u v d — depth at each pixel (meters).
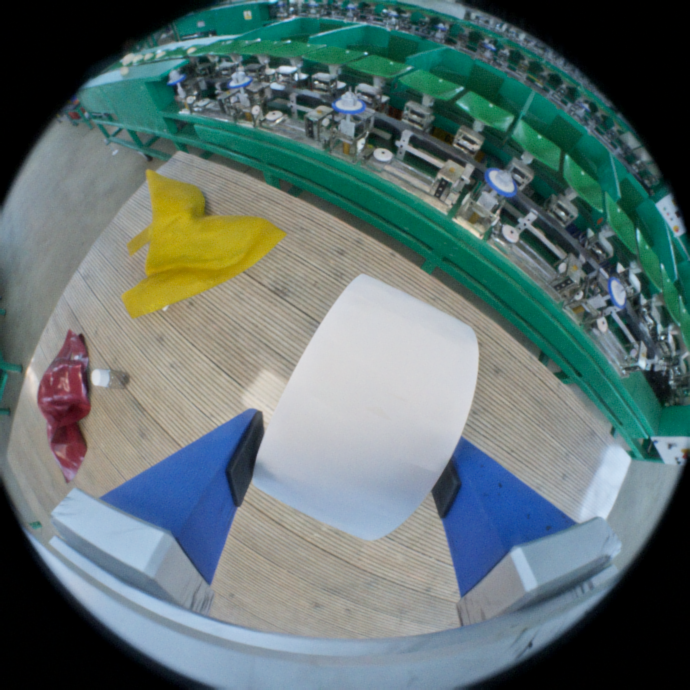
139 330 0.477
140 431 0.437
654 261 0.397
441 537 0.414
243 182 0.553
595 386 0.684
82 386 0.410
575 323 0.597
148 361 0.465
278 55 0.487
